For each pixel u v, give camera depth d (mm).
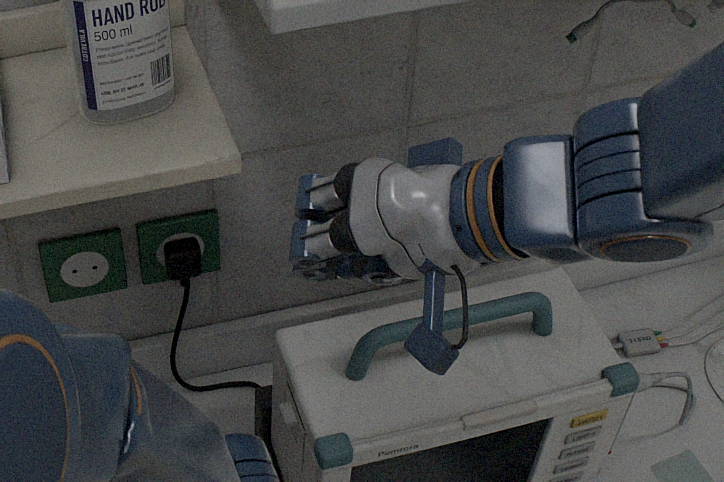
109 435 424
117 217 1050
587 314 929
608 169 490
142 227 1053
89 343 424
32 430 347
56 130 815
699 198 433
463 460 905
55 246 1051
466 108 1026
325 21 646
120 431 432
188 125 800
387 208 575
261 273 1135
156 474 464
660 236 476
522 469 936
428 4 648
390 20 943
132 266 1098
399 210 572
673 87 441
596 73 1022
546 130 1063
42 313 369
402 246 587
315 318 1171
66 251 1057
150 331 1169
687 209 449
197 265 1063
